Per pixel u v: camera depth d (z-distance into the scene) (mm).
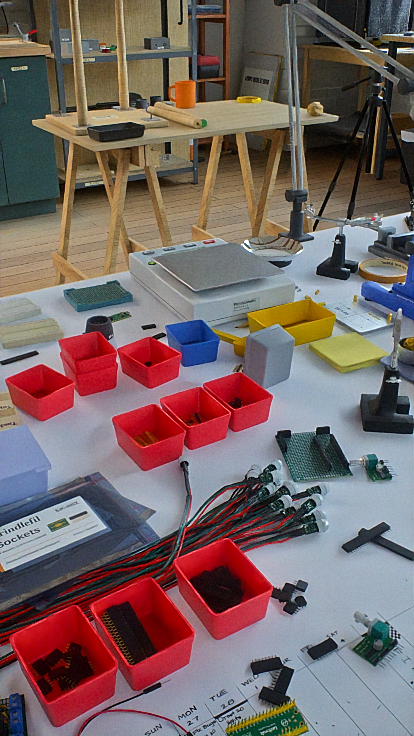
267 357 815
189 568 562
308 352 927
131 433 750
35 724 463
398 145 3003
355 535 622
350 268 1174
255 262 1059
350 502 661
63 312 1042
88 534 600
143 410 749
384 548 605
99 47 4204
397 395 761
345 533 624
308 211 1130
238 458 723
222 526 625
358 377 868
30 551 582
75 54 2217
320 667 501
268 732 454
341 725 462
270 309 973
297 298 1084
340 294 1097
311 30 5165
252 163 5147
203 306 966
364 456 703
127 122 2319
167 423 737
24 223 3898
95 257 3410
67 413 799
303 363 901
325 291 1108
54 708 446
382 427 758
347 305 1047
